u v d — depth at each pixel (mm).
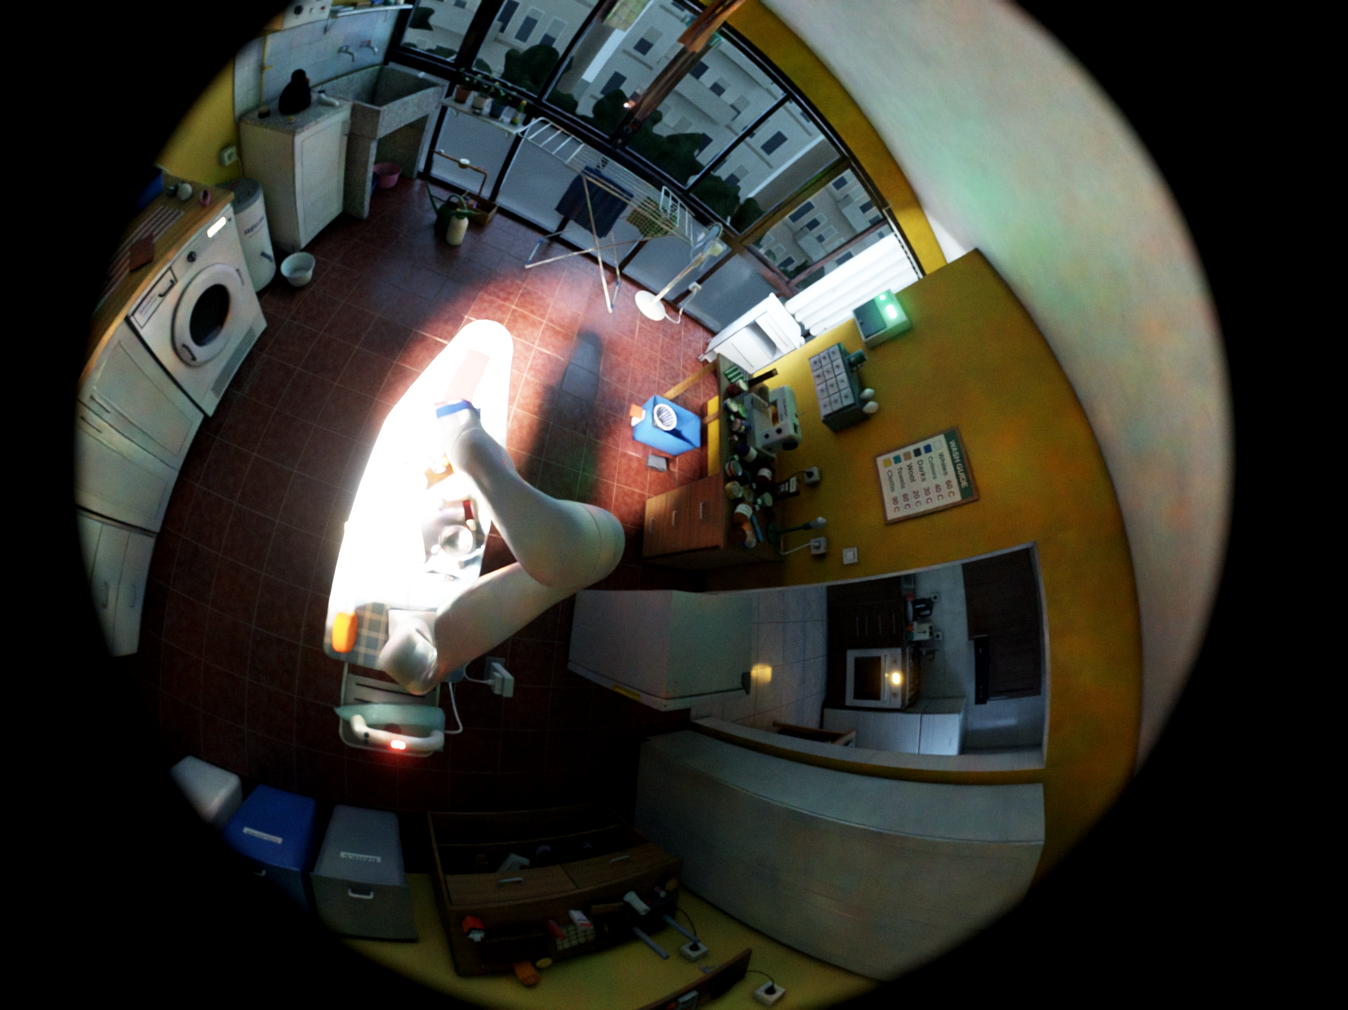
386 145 1548
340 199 1303
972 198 905
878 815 667
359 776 797
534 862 842
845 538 1619
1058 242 473
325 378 1292
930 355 1463
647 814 1322
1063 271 527
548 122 1701
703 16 391
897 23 355
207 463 784
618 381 2545
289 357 1168
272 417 1066
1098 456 673
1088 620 556
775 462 2095
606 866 777
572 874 699
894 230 2169
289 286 1195
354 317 1453
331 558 1121
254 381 1018
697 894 854
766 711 2368
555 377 2212
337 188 1204
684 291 3142
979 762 697
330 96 743
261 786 441
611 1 489
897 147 1366
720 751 1508
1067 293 565
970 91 374
